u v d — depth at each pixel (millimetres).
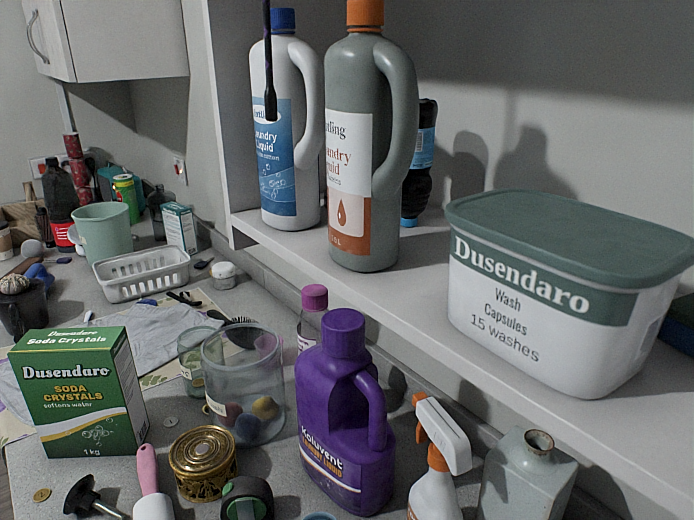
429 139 584
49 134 1818
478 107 615
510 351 369
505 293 357
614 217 376
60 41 1152
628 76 463
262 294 1260
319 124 555
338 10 694
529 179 584
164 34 1288
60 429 736
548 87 532
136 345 1046
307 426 680
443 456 539
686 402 331
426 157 592
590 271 291
